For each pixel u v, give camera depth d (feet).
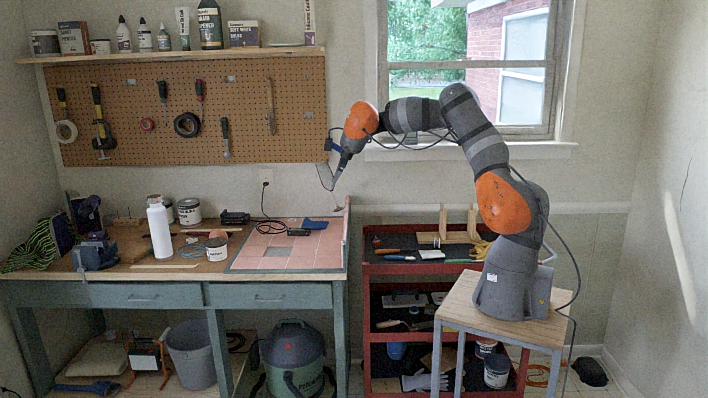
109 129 6.816
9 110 6.329
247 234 6.834
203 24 6.217
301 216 7.532
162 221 5.867
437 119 5.373
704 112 5.581
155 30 6.624
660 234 6.531
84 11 6.551
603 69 6.651
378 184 7.321
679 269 6.109
